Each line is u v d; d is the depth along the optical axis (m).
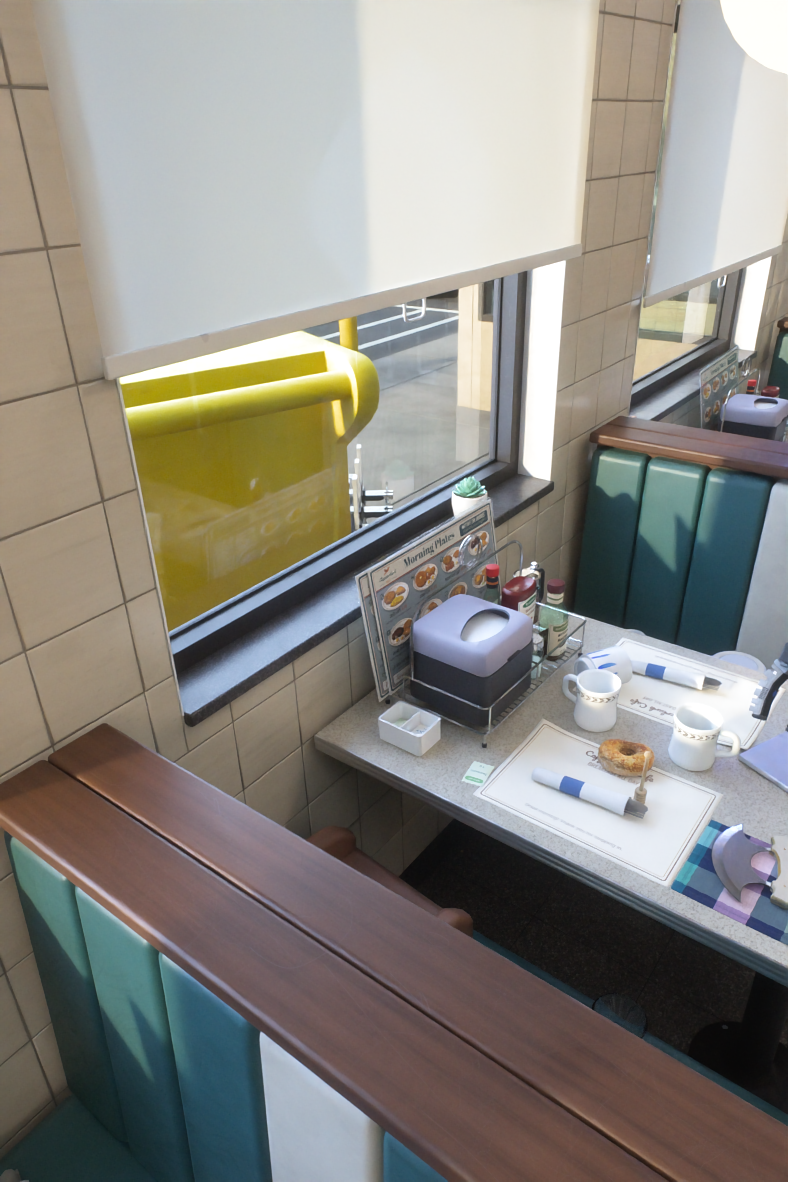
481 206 1.555
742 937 1.173
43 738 1.129
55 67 0.880
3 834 1.121
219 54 1.029
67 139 0.910
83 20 0.889
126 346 1.037
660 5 1.934
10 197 0.900
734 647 2.204
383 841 1.996
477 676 1.486
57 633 1.099
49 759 1.095
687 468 2.107
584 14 1.652
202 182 1.060
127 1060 1.070
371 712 1.654
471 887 2.208
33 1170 1.206
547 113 1.645
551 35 1.582
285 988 0.786
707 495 2.091
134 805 1.009
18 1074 1.266
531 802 1.418
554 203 1.761
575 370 2.117
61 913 1.028
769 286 3.275
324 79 1.172
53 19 0.865
